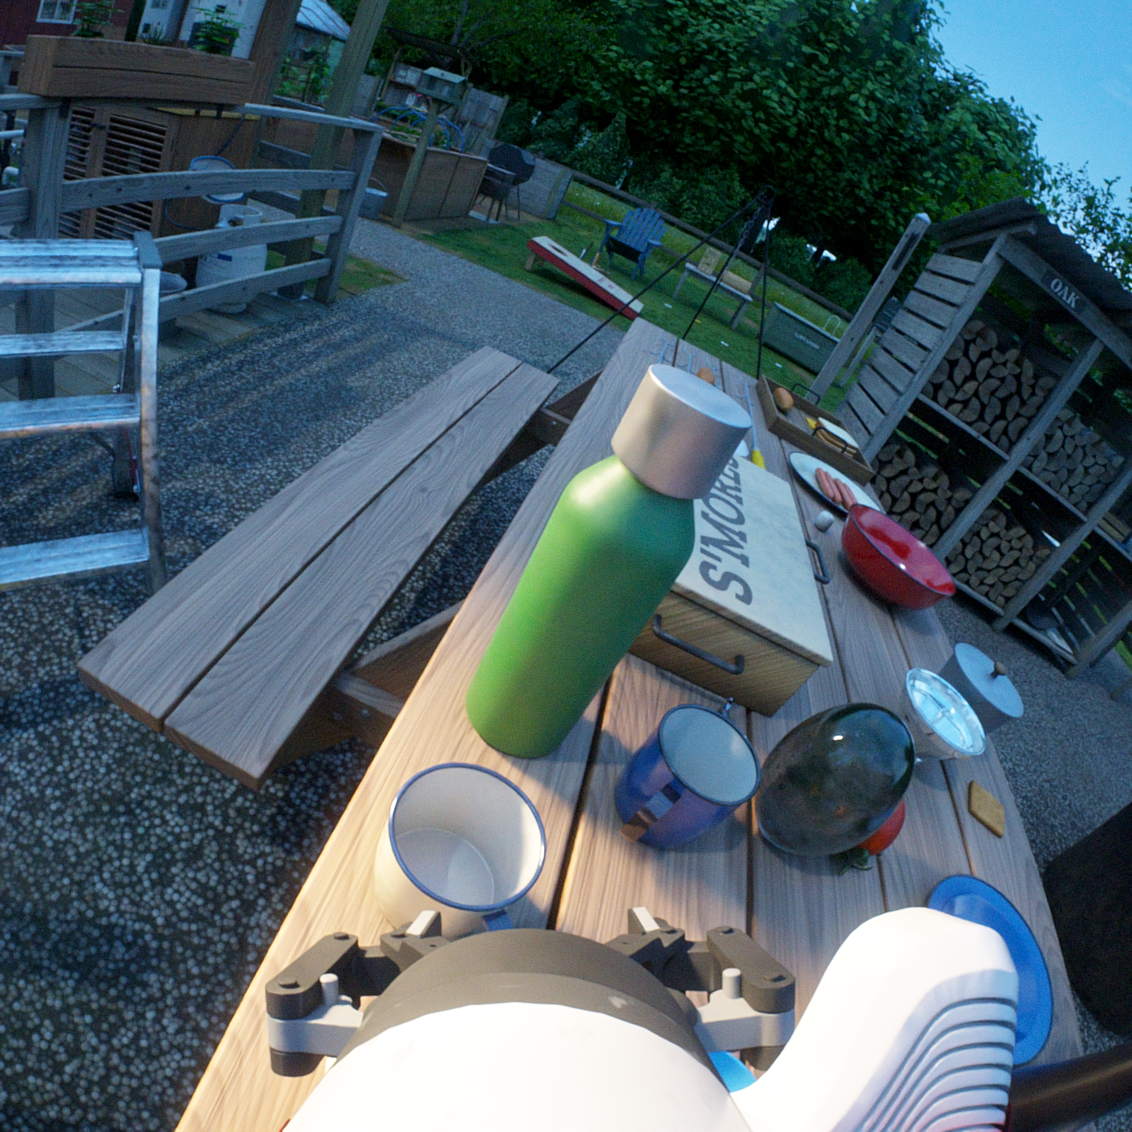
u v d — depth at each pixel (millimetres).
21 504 1234
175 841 894
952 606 3325
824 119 25883
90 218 2078
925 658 856
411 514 1136
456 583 1723
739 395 1593
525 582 384
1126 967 1195
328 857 328
